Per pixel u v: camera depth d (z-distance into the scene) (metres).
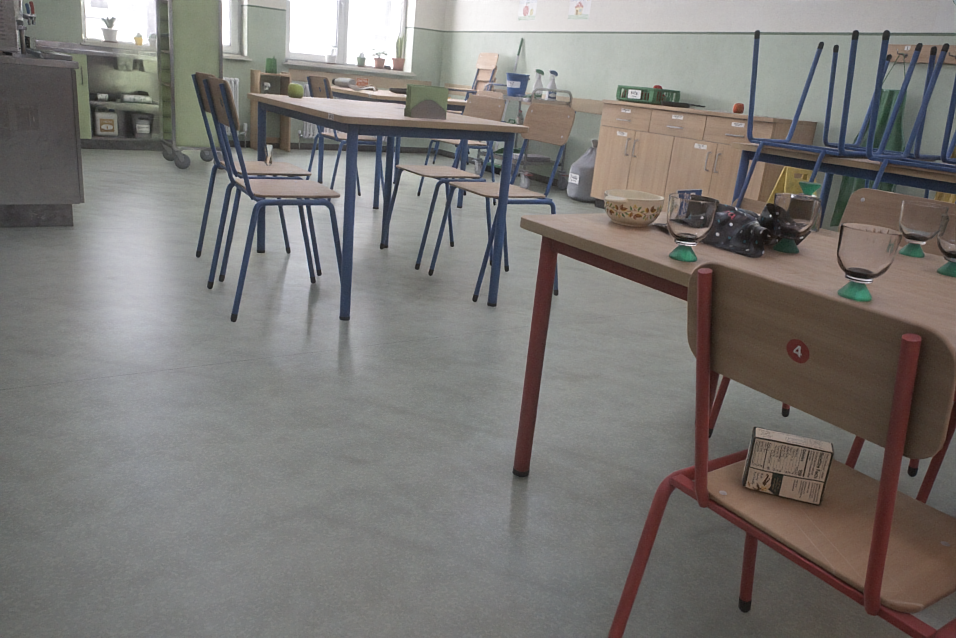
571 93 6.732
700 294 0.940
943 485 1.999
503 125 2.891
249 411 2.034
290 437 1.915
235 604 1.314
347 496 1.678
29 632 1.209
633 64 6.231
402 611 1.337
